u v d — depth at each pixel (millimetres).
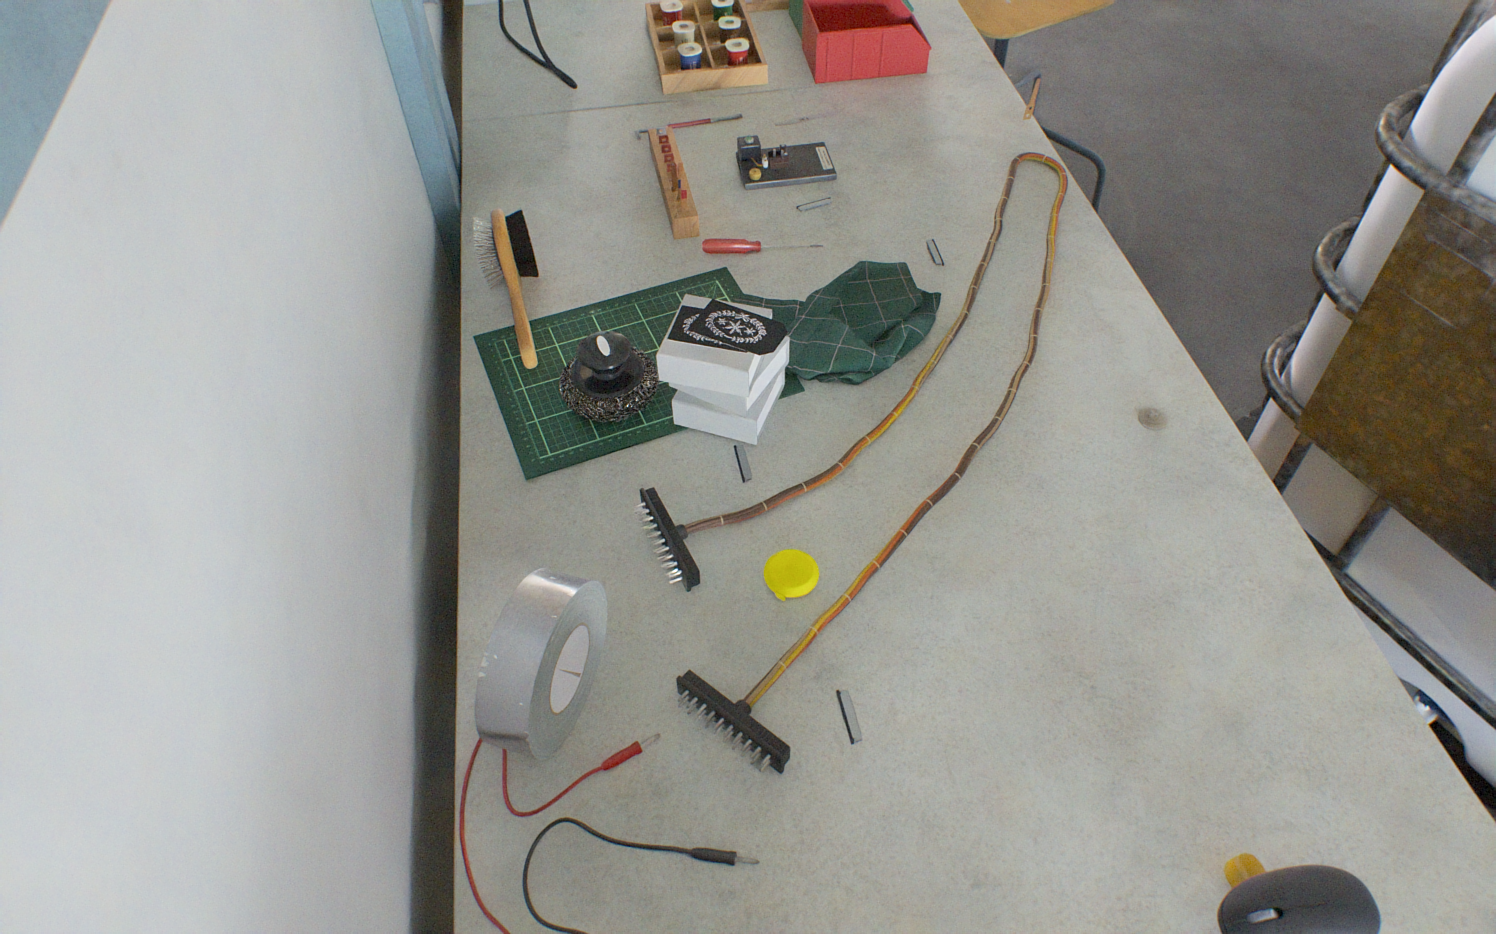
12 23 369
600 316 1160
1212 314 2508
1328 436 1516
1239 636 893
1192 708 849
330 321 775
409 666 863
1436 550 1471
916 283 1201
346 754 670
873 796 801
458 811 795
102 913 376
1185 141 2996
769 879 761
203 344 536
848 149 1381
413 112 1194
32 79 373
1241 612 909
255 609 555
